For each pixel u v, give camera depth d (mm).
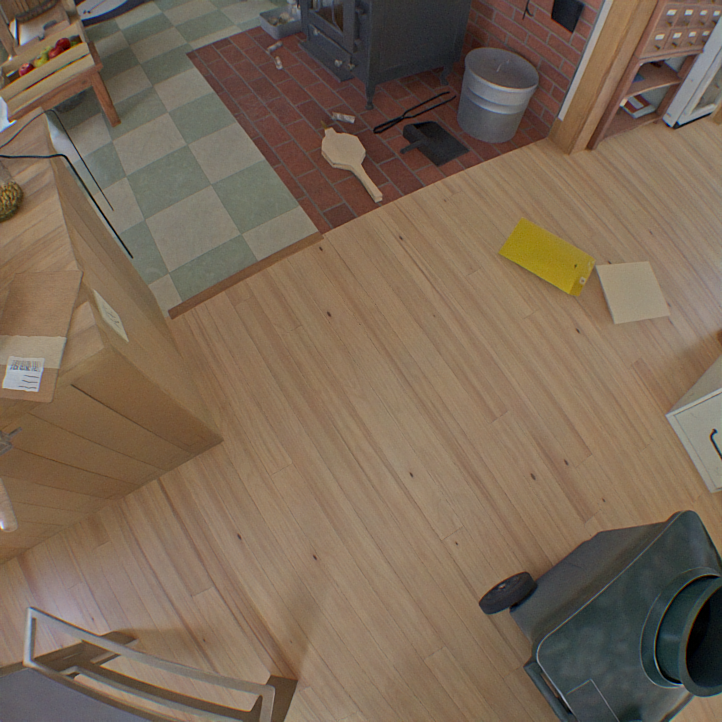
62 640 1195
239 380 1543
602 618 793
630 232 1795
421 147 1877
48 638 1191
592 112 1672
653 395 1537
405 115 1995
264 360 1568
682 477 1425
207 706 863
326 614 1285
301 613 1285
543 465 1452
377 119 1978
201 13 2392
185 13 2405
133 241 1736
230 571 1325
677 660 611
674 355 1595
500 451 1469
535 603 1075
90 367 623
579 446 1473
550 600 1026
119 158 1906
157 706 1139
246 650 1234
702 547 826
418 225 1766
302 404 1518
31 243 671
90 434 917
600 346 1603
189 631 1247
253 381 1542
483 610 1203
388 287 1669
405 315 1632
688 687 584
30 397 573
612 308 1656
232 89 2065
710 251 1787
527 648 1236
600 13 1288
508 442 1480
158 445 1191
